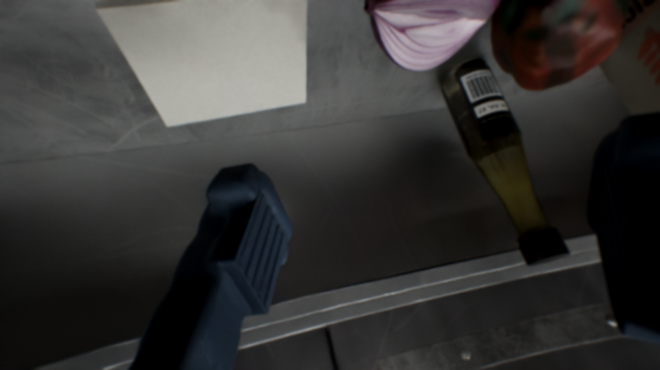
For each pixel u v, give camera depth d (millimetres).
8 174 347
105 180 356
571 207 418
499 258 356
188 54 234
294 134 403
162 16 208
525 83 307
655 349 349
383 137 418
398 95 397
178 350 95
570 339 341
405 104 416
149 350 98
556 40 267
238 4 212
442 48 260
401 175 404
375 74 356
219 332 106
